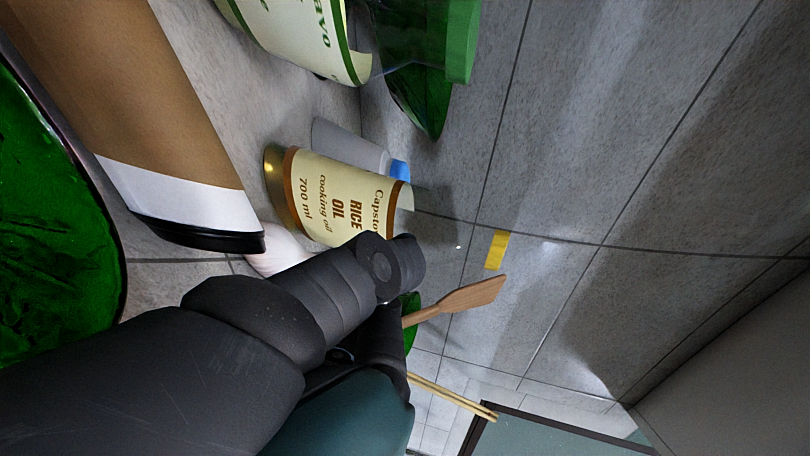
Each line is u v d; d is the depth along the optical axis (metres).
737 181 0.338
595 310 0.435
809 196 0.340
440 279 0.462
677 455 0.414
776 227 0.354
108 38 0.139
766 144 0.324
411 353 0.578
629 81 0.314
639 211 0.360
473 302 0.340
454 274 0.451
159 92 0.148
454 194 0.389
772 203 0.344
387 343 0.070
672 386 0.460
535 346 0.495
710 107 0.315
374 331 0.073
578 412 0.574
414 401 0.672
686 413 0.422
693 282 0.392
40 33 0.136
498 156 0.358
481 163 0.365
